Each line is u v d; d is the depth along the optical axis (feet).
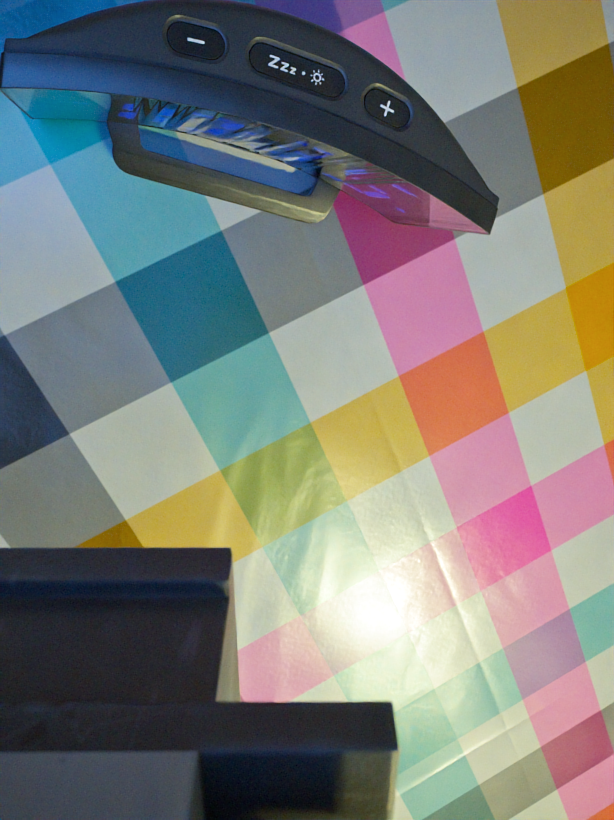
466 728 1.544
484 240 1.151
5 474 1.049
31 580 0.199
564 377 1.295
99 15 0.612
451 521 1.332
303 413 1.161
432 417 1.239
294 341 1.113
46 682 0.172
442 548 1.348
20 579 0.200
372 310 1.134
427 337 1.181
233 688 0.215
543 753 1.654
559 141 1.130
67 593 0.202
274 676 1.334
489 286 1.183
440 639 1.429
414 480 1.274
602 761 1.733
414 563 1.340
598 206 1.192
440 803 1.605
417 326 1.168
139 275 1.008
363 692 1.416
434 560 1.353
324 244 1.073
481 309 1.194
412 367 1.192
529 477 1.352
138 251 0.996
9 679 0.173
